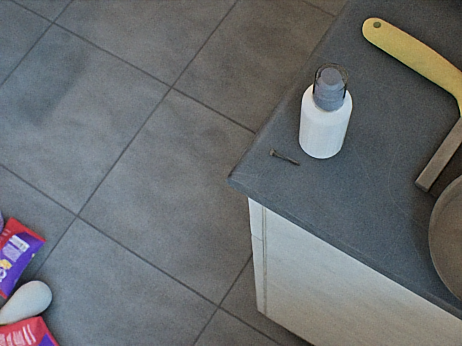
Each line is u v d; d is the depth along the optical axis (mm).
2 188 1653
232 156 1658
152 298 1533
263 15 1810
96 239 1592
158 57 1774
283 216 691
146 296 1535
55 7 1855
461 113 690
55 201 1635
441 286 631
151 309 1523
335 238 655
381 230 656
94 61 1779
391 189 671
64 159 1675
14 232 1536
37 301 1472
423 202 664
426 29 741
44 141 1697
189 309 1520
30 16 1848
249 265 1553
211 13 1820
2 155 1687
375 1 758
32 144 1695
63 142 1693
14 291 1551
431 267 639
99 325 1514
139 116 1710
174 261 1564
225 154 1661
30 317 1495
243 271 1548
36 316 1526
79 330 1511
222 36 1790
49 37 1817
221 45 1779
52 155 1681
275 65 1749
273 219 730
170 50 1781
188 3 1836
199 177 1641
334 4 1815
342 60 730
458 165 668
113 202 1626
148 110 1716
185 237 1585
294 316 1191
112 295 1539
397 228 656
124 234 1594
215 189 1627
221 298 1526
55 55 1793
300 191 675
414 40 709
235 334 1494
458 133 678
